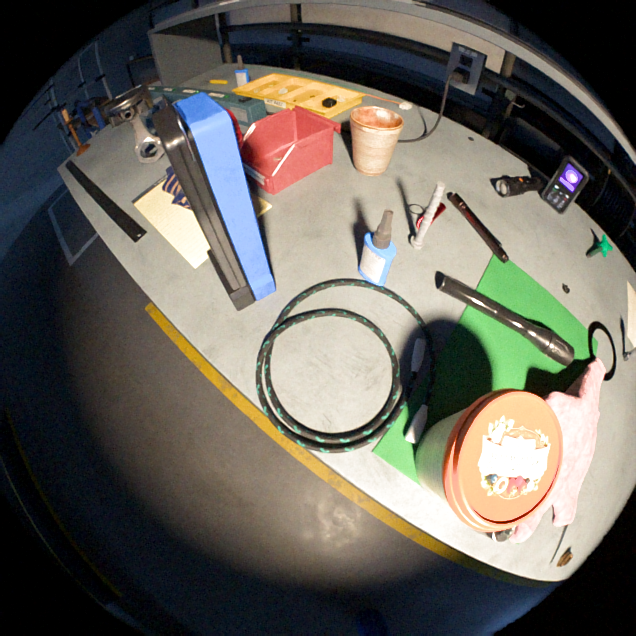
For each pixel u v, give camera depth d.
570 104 1.092
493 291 0.339
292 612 0.766
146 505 0.958
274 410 0.288
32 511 0.756
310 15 0.646
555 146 0.835
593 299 0.337
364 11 0.542
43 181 1.718
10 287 1.467
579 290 0.344
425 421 0.268
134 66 1.680
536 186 0.409
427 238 0.375
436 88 0.675
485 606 0.664
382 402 0.290
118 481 0.991
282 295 0.341
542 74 1.097
